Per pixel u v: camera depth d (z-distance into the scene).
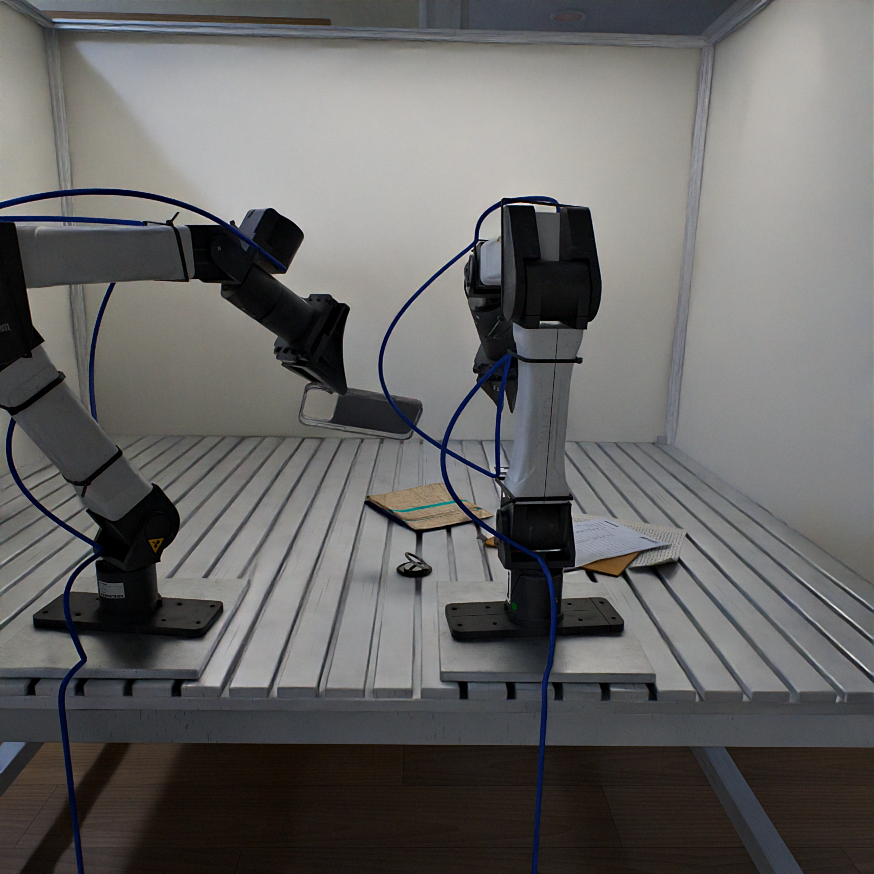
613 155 1.626
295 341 0.917
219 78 1.575
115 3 1.738
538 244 0.736
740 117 1.425
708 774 1.397
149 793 1.584
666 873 1.400
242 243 0.849
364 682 0.731
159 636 0.789
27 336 0.655
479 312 1.018
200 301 1.687
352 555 1.082
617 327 1.717
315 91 1.584
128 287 1.677
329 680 0.732
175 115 1.591
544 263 0.734
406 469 1.505
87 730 0.737
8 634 0.810
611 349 1.730
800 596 0.946
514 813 1.547
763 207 1.323
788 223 1.231
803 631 0.853
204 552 1.051
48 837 1.458
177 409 1.747
